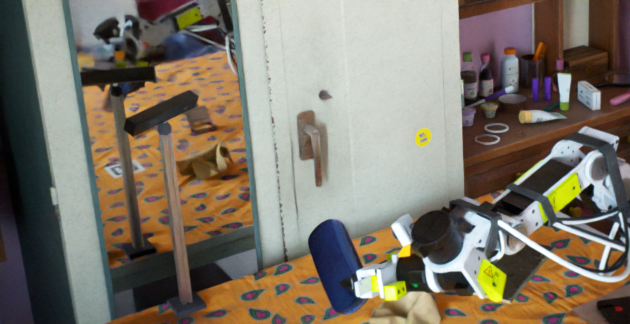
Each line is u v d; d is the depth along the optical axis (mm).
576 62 3110
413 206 2324
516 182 1480
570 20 3217
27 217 2237
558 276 1911
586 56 3139
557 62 3010
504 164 2680
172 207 1822
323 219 2202
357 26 2130
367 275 1409
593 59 3146
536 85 2946
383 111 2217
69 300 1980
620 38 3390
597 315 1753
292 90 2086
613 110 2852
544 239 2061
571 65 3101
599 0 3194
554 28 3056
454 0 2256
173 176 1810
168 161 1797
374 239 2113
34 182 2058
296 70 2080
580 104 2919
